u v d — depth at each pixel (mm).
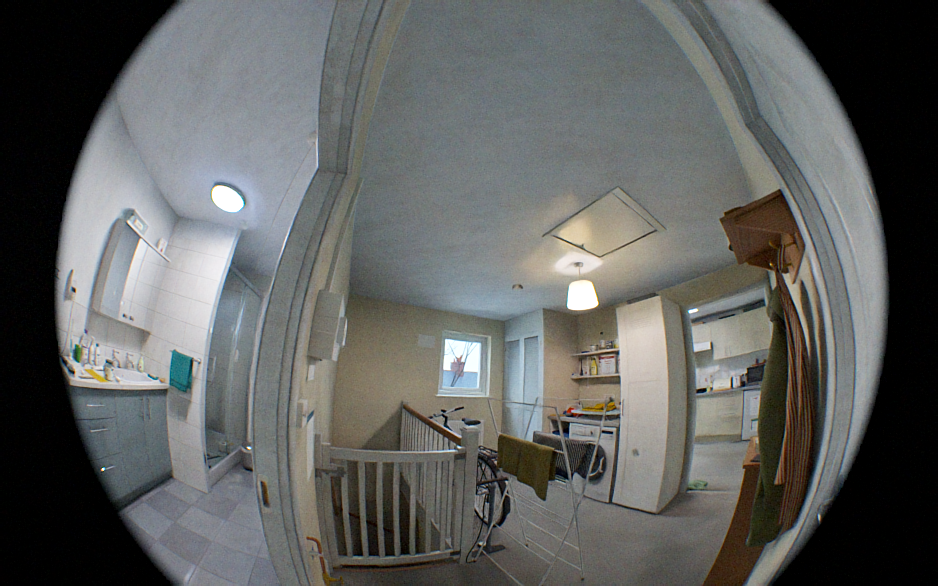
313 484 849
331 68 388
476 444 1374
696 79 441
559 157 1008
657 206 1194
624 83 591
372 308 3172
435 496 1639
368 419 2753
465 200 1361
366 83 467
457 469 1278
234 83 469
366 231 1690
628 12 323
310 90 647
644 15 308
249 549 541
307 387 804
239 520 751
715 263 1674
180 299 1128
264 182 1103
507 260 2044
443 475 1236
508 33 503
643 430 1735
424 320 3460
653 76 518
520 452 1242
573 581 762
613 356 2685
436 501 1611
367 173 1149
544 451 1032
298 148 925
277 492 409
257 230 1597
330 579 436
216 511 671
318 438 1004
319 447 990
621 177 1053
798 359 245
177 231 1171
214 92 450
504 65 623
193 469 793
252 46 356
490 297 2970
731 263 1611
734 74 209
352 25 286
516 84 692
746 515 309
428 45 552
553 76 638
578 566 906
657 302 1922
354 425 2651
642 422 1772
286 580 273
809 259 237
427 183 1235
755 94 203
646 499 1413
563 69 604
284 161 985
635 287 2403
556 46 524
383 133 916
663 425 1575
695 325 3525
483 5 411
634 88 596
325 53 346
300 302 609
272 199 1264
